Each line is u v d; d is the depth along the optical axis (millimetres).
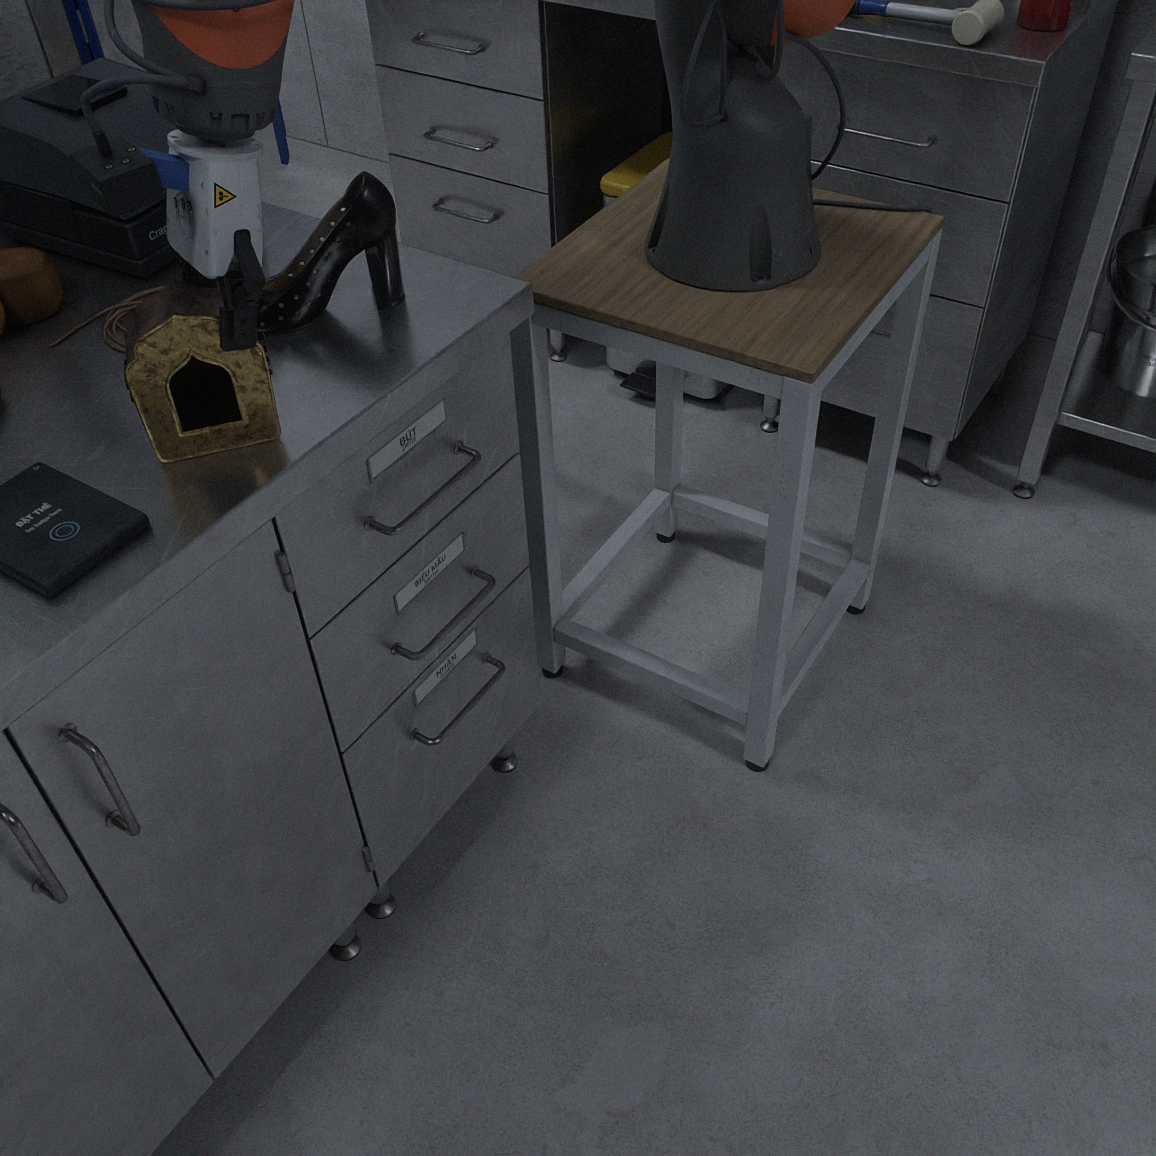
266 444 1090
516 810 1856
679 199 1479
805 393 1375
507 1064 1553
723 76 1337
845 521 2351
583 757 1930
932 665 2056
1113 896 1709
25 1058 1092
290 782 1302
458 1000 1622
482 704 1642
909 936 1672
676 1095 1516
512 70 2333
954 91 1877
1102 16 1981
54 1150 1179
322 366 1187
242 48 858
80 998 1128
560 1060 1555
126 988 1184
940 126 1923
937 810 1830
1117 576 2207
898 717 1971
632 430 2604
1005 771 1881
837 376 2339
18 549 965
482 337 1255
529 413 1662
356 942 1680
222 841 1233
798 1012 1594
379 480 1240
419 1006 1618
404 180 2685
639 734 1962
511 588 1590
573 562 2286
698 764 1911
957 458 2491
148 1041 1250
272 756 1255
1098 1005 1587
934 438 2349
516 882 1758
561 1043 1572
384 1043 1580
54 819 1012
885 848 1782
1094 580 2201
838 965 1643
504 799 1872
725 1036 1572
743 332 1423
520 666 1704
